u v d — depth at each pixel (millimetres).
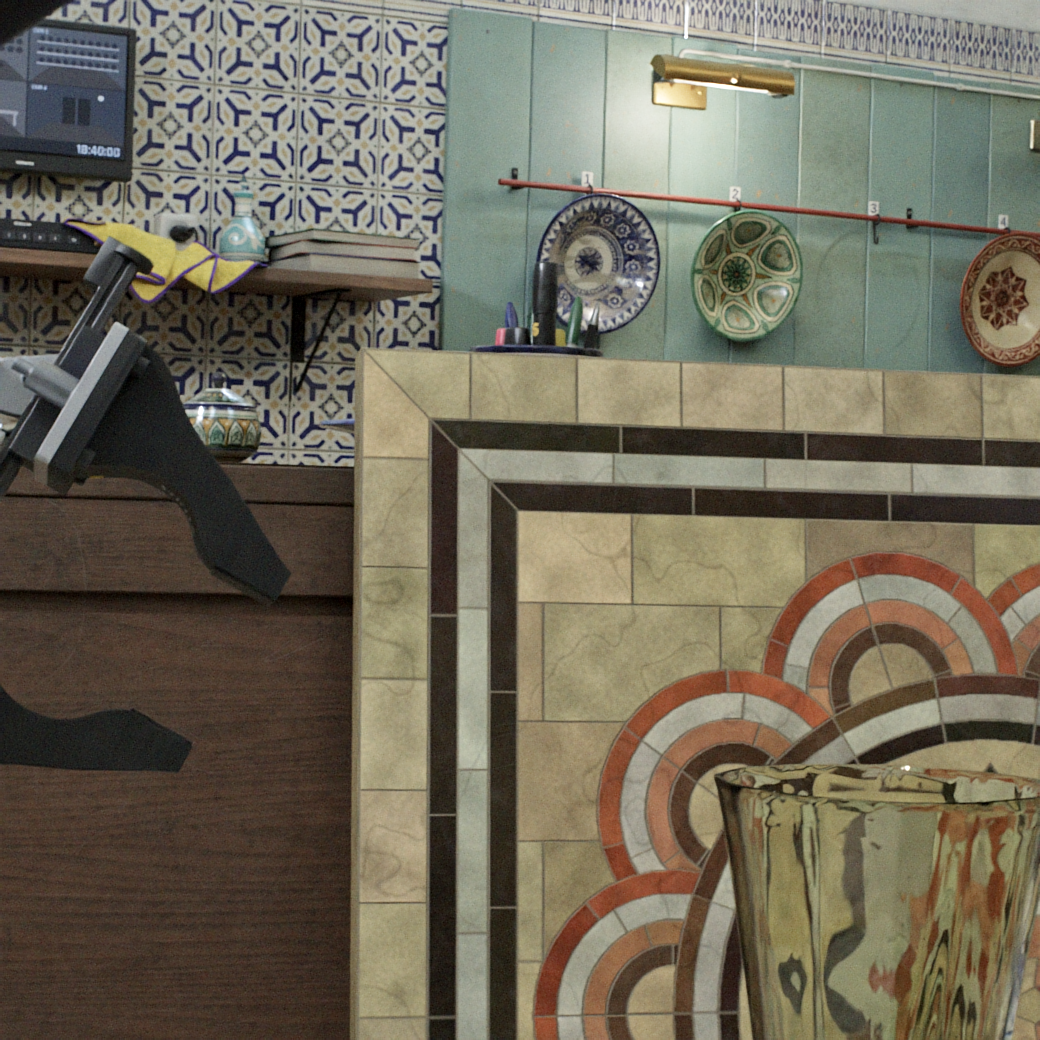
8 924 1802
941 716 1908
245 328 4094
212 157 4064
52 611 1809
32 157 3857
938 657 1914
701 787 1860
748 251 4484
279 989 1863
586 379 1880
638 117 4410
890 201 4667
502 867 1820
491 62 4273
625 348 4406
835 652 1896
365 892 1796
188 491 661
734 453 1898
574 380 1877
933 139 4714
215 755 1847
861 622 1904
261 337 4107
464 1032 1800
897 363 4680
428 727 1821
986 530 1935
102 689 1821
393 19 4207
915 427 1933
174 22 4026
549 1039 1812
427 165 4243
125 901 1828
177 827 1839
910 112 4685
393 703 1818
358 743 1810
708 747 1865
